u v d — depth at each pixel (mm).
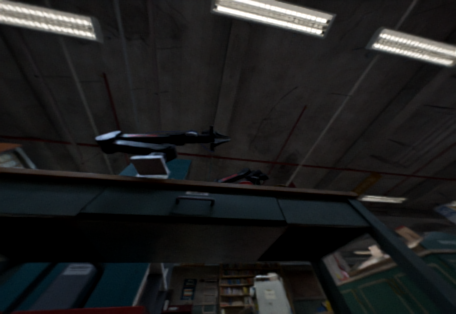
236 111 2875
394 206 5149
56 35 2059
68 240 607
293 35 2182
